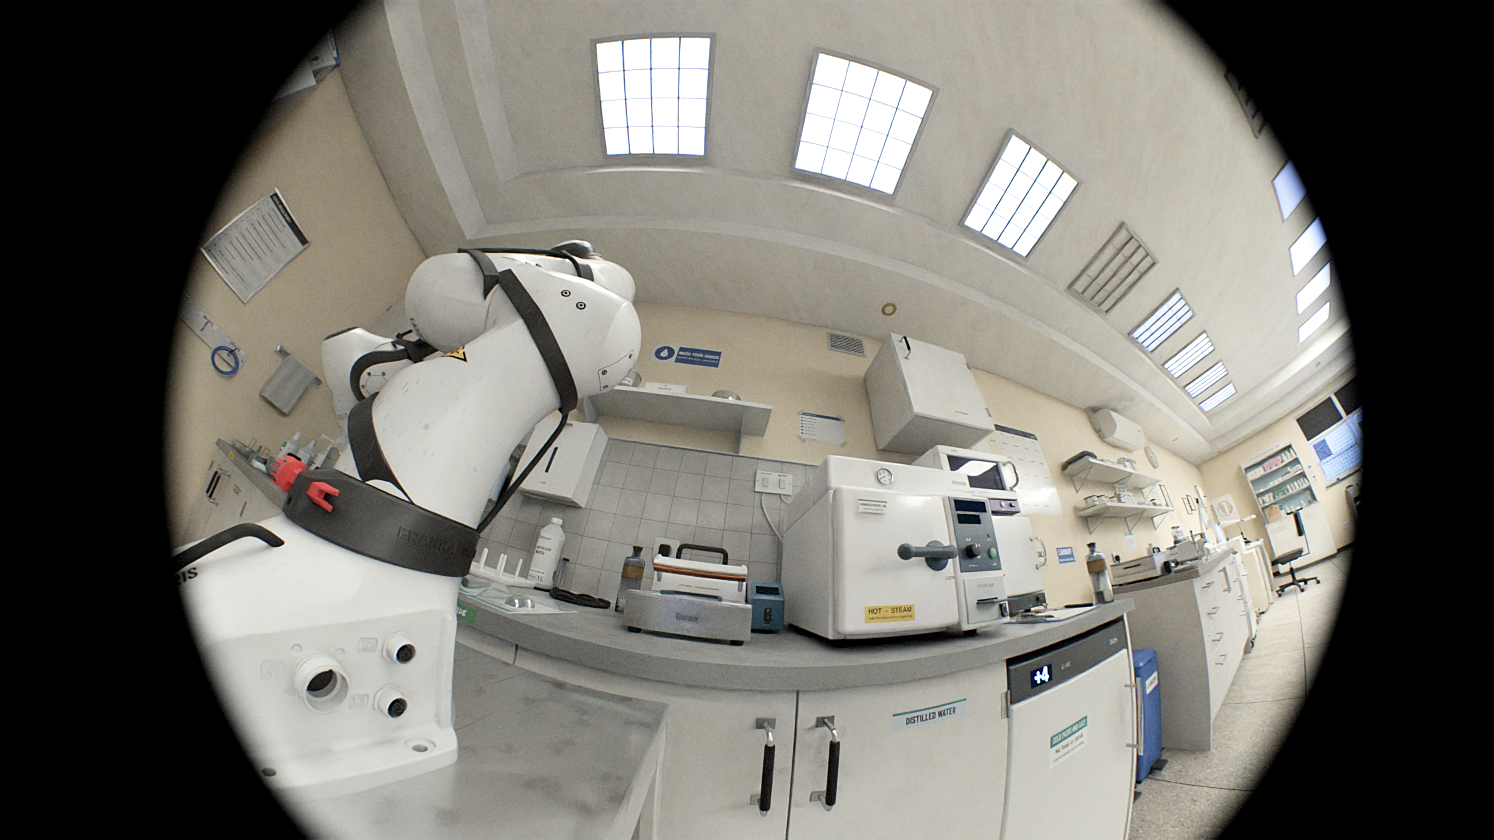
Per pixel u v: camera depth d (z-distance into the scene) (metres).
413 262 0.977
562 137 0.927
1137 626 0.709
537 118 0.806
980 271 1.312
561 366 0.191
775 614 0.605
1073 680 0.322
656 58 0.670
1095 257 1.091
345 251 0.540
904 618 0.409
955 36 0.466
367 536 0.073
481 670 0.177
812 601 0.539
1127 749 0.217
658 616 0.418
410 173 0.614
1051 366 1.574
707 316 1.534
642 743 0.153
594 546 0.869
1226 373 1.184
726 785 0.237
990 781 0.238
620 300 0.224
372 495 0.082
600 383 0.232
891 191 1.179
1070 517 1.240
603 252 1.245
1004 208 1.086
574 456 0.900
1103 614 0.366
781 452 1.168
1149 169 0.513
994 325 1.415
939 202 1.174
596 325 0.203
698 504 1.003
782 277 1.374
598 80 0.709
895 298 1.399
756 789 0.237
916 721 0.296
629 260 1.298
